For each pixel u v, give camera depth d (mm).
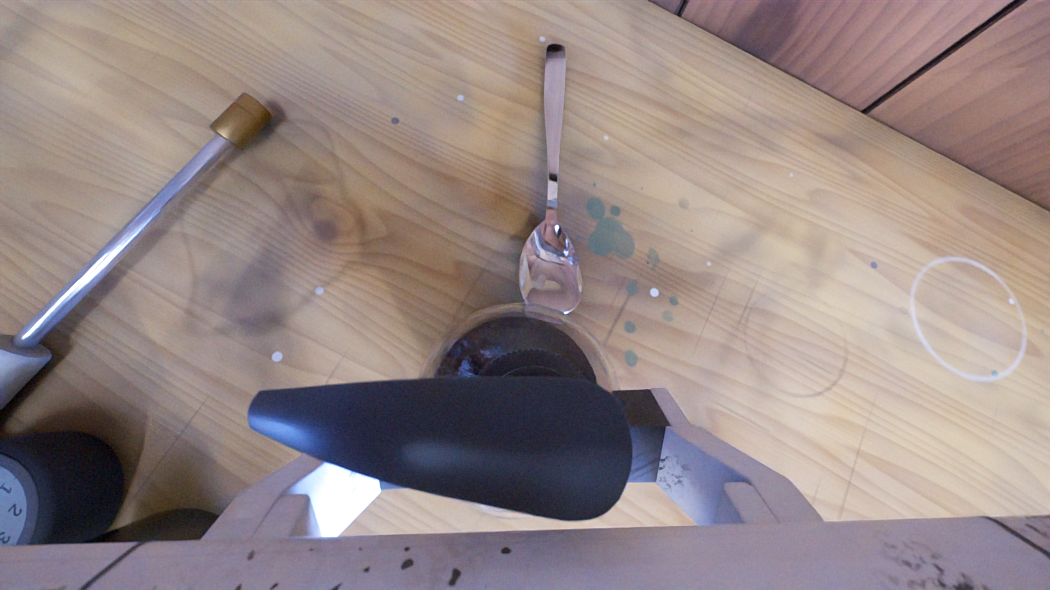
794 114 283
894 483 232
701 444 79
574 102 268
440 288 232
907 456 236
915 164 284
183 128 238
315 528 67
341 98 253
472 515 207
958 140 277
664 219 255
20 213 219
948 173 285
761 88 286
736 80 285
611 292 241
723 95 281
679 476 84
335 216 235
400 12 271
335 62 258
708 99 279
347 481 80
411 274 232
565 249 239
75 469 175
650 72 279
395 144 249
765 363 241
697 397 232
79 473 176
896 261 265
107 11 250
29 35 242
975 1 213
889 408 242
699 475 79
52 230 219
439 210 242
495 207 246
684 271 249
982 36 224
